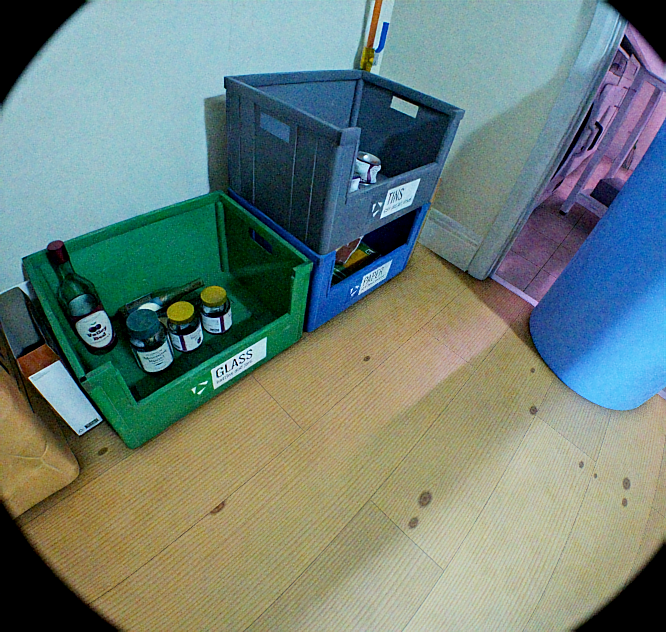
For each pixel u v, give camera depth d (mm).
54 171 630
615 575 609
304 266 713
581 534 674
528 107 900
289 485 664
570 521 693
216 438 701
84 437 642
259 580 542
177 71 697
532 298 1225
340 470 703
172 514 587
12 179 572
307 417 771
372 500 671
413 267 1229
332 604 535
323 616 520
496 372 959
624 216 766
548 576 607
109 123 659
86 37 524
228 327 872
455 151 1107
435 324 1048
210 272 1000
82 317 669
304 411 779
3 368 455
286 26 811
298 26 834
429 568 598
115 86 624
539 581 599
